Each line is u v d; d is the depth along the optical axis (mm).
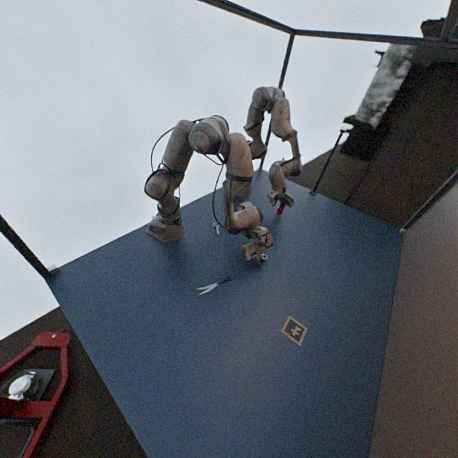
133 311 788
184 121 713
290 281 984
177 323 773
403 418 533
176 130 718
